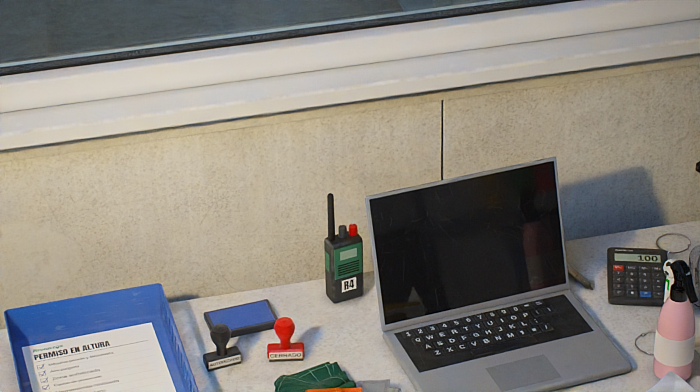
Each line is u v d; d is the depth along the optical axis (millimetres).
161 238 3016
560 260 2983
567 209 3184
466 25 2980
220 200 3006
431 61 2977
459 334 2898
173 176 2962
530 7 3024
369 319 2967
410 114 3010
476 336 2891
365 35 2952
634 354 2871
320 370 2823
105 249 3001
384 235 2877
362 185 3058
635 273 3029
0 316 3018
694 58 3085
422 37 2971
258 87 2915
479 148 3076
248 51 2913
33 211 2933
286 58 2931
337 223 3084
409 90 2939
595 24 3037
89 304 2939
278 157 2991
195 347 2914
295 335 2935
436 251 2911
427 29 2967
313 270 3121
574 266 3084
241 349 2907
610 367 2817
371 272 3083
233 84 2926
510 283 2963
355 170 3039
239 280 3095
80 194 2938
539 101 3057
